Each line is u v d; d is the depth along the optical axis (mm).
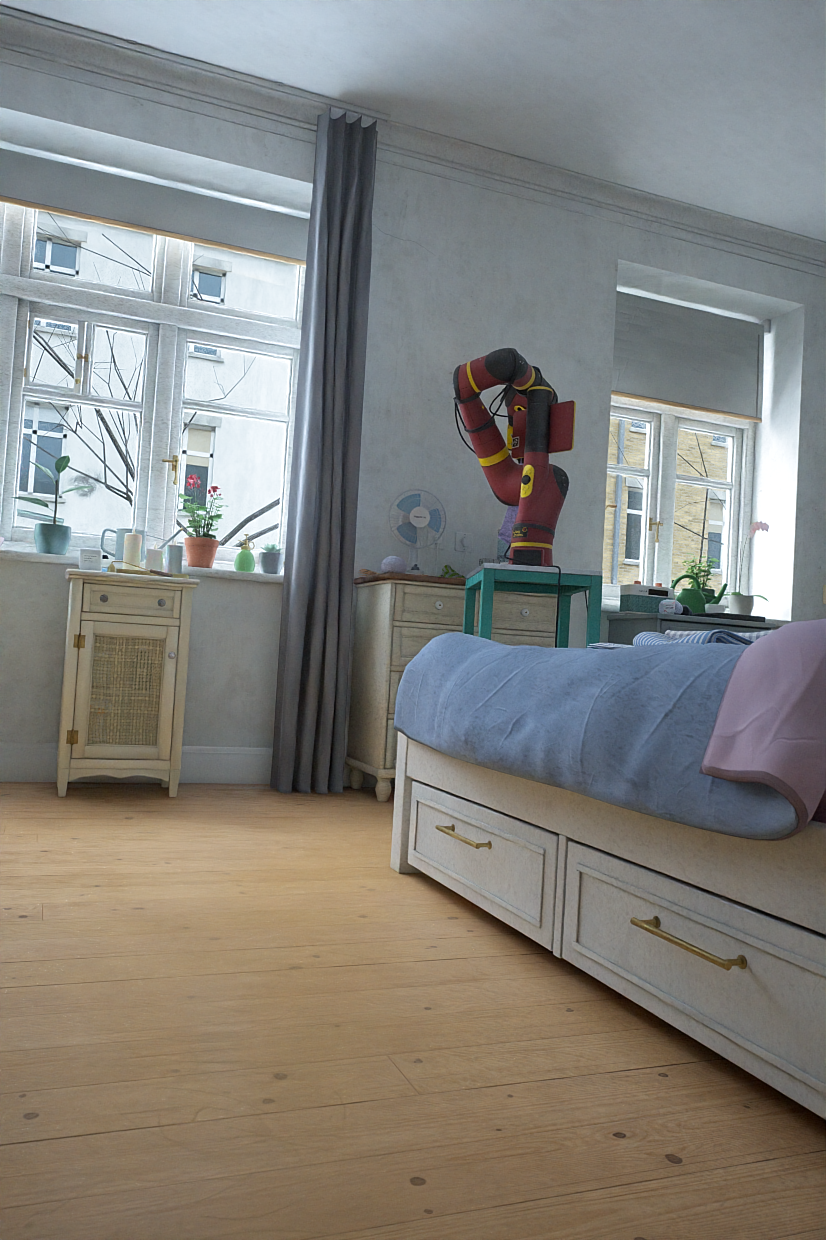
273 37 3364
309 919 1867
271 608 3783
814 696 1061
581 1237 874
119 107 3543
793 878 1129
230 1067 1185
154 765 3252
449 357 4019
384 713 3440
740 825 1152
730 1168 1013
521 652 1880
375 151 3812
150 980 1475
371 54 3426
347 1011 1395
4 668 3423
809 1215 932
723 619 4031
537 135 3884
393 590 3460
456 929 1859
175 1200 894
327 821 2980
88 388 3823
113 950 1608
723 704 1204
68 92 3478
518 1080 1197
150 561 3358
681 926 1321
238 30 3337
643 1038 1360
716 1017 1242
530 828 1737
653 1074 1239
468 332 4053
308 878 2208
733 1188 973
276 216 3989
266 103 3718
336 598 3606
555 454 4199
